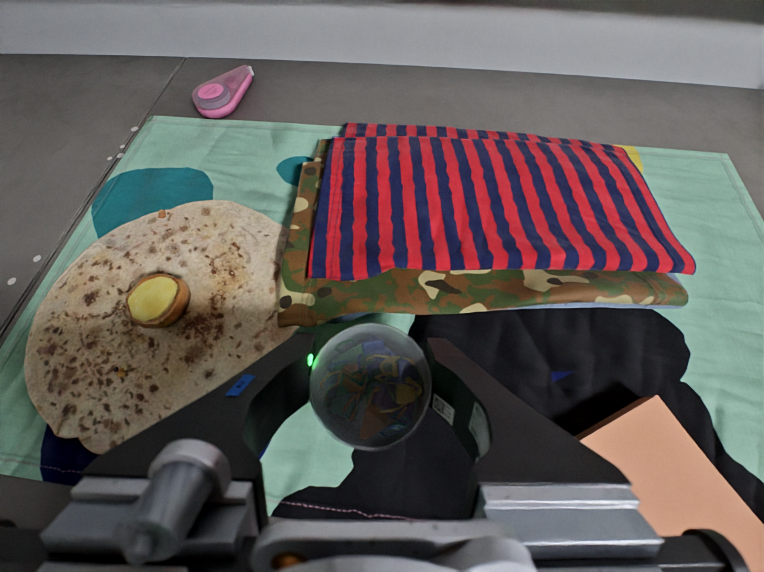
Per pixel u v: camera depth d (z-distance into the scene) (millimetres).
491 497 72
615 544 65
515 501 71
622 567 65
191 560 62
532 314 190
